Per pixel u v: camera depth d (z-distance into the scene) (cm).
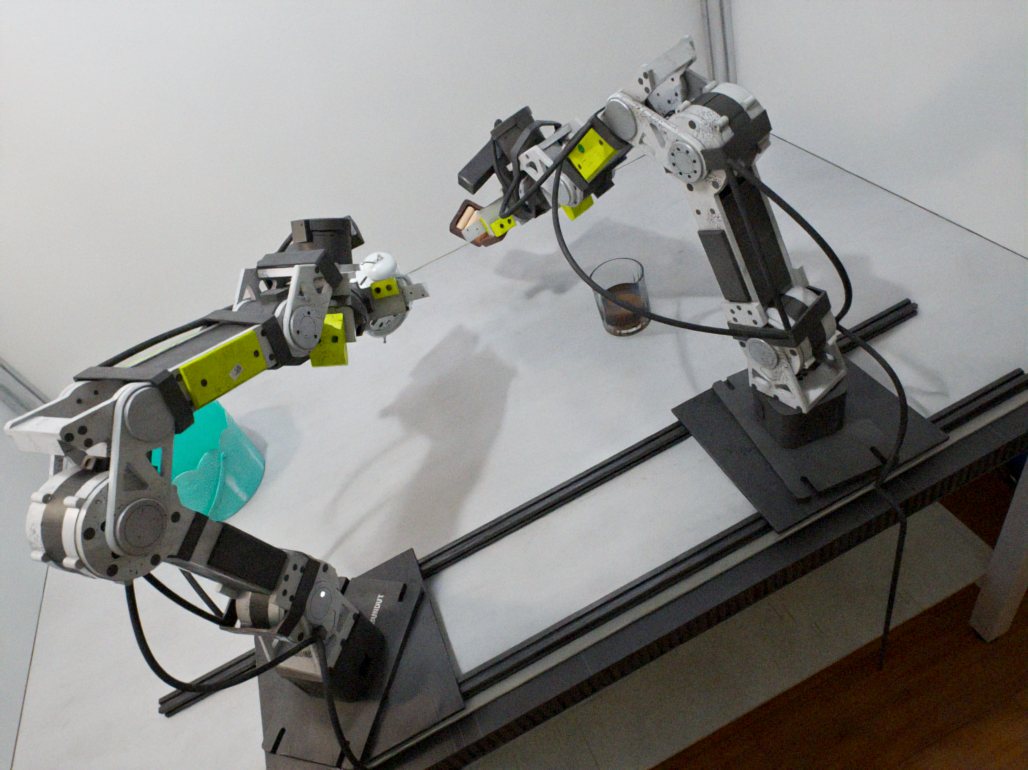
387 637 79.9
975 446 78.6
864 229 108.7
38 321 119.6
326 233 71.7
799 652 130.2
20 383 123.3
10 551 105.8
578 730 132.5
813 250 108.9
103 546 49.3
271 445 116.1
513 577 84.6
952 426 79.9
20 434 48.3
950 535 136.7
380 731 73.5
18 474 116.2
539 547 86.4
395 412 112.3
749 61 131.1
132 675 91.8
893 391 86.6
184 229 119.5
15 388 121.0
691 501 84.4
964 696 137.7
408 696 75.3
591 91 132.1
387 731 73.3
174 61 104.6
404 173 128.1
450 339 121.3
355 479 104.5
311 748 73.5
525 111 88.4
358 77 115.4
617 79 132.6
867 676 145.3
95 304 121.4
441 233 138.1
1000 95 86.8
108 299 121.8
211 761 79.9
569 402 102.1
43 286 116.6
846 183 118.0
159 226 117.7
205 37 104.3
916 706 139.0
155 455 111.9
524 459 97.1
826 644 129.7
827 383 76.5
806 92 120.3
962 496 165.6
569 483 89.4
